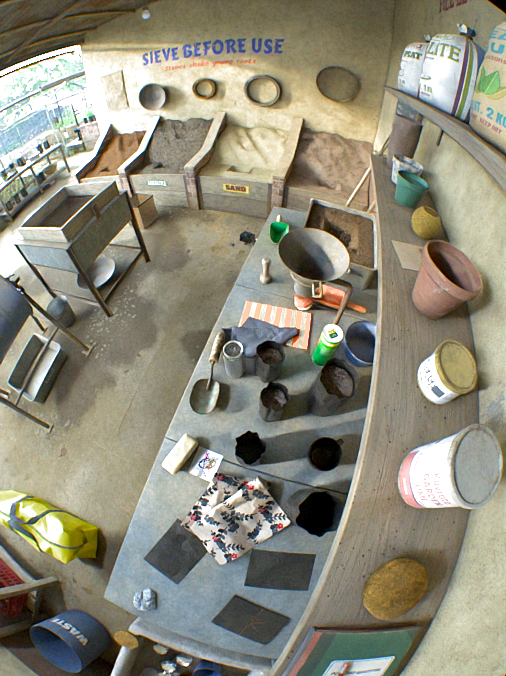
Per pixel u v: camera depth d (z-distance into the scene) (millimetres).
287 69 1710
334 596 237
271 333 1018
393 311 463
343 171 2258
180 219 2716
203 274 2274
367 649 161
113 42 1452
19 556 1050
